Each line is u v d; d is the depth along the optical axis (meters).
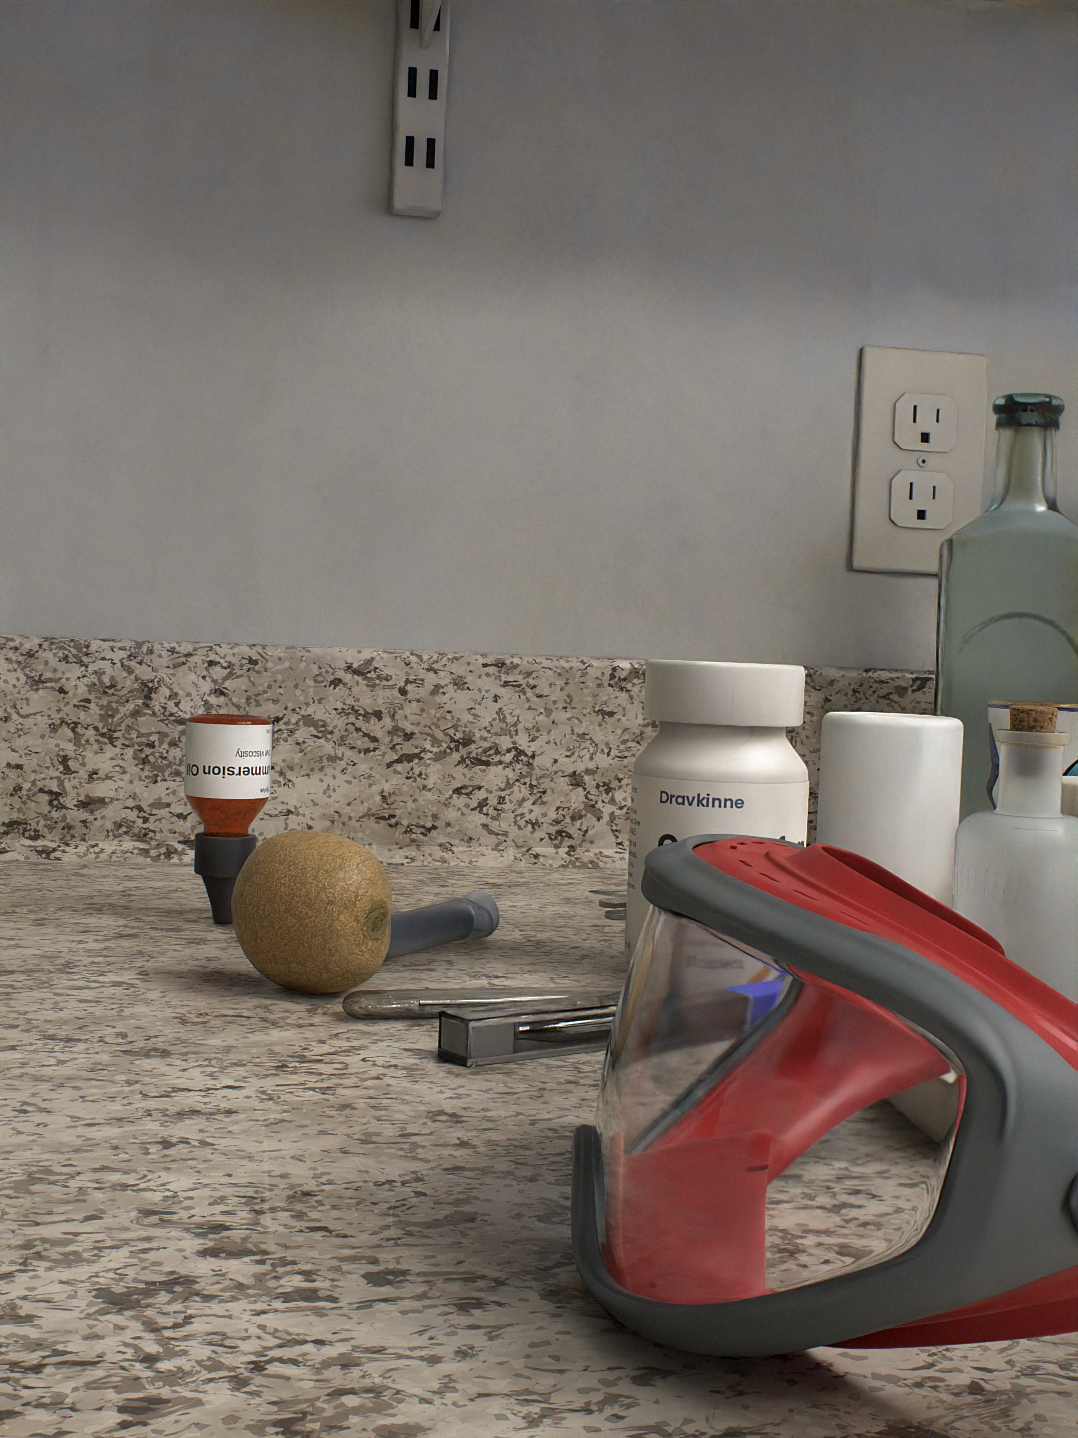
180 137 0.804
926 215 0.884
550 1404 0.242
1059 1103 0.218
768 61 0.862
